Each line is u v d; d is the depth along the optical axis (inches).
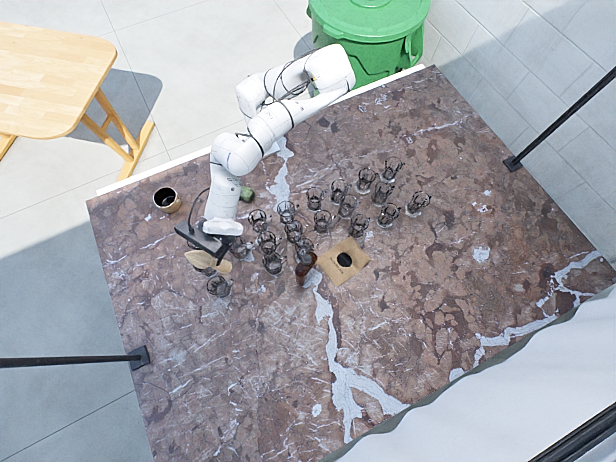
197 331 42.21
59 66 69.34
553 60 58.39
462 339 41.85
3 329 75.21
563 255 46.15
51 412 68.81
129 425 67.91
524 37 61.14
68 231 84.49
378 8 67.23
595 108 55.77
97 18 115.42
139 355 40.53
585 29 52.13
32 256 81.91
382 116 55.58
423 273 45.15
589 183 62.24
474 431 26.93
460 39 73.93
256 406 38.95
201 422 38.32
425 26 81.44
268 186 50.38
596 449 18.47
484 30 67.74
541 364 34.08
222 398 39.27
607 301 39.81
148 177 50.99
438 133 54.23
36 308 77.02
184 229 28.78
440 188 50.26
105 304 77.38
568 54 55.84
